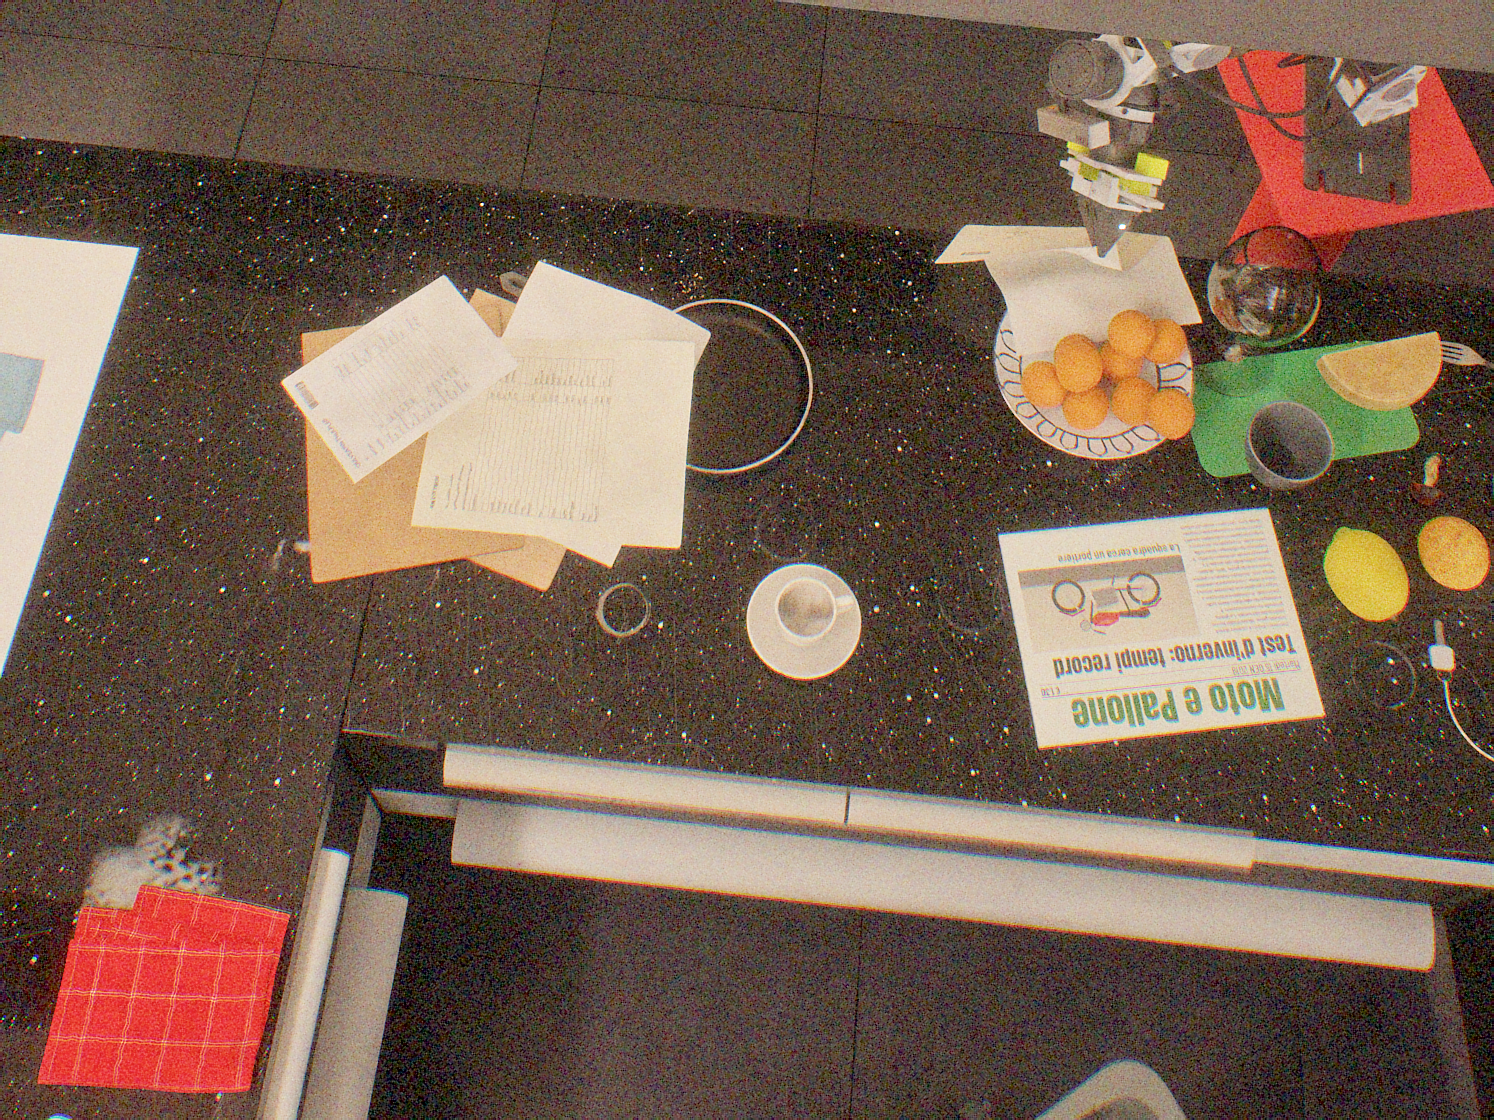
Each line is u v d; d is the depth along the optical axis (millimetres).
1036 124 3337
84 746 1795
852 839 2307
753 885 2294
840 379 2044
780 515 1954
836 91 3360
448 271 2099
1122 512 1971
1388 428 2034
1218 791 1814
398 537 1916
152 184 2146
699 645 1874
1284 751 1838
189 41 3364
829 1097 2461
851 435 2007
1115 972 2560
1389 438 2028
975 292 2111
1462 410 2053
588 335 2030
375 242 2116
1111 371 2015
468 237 2124
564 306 2051
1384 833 1798
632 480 1952
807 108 3337
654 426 1969
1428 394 2062
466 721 1823
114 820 1759
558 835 2305
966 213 3228
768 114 3326
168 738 1802
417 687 1839
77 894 1721
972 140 3312
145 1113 1625
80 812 1761
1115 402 1994
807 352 2060
